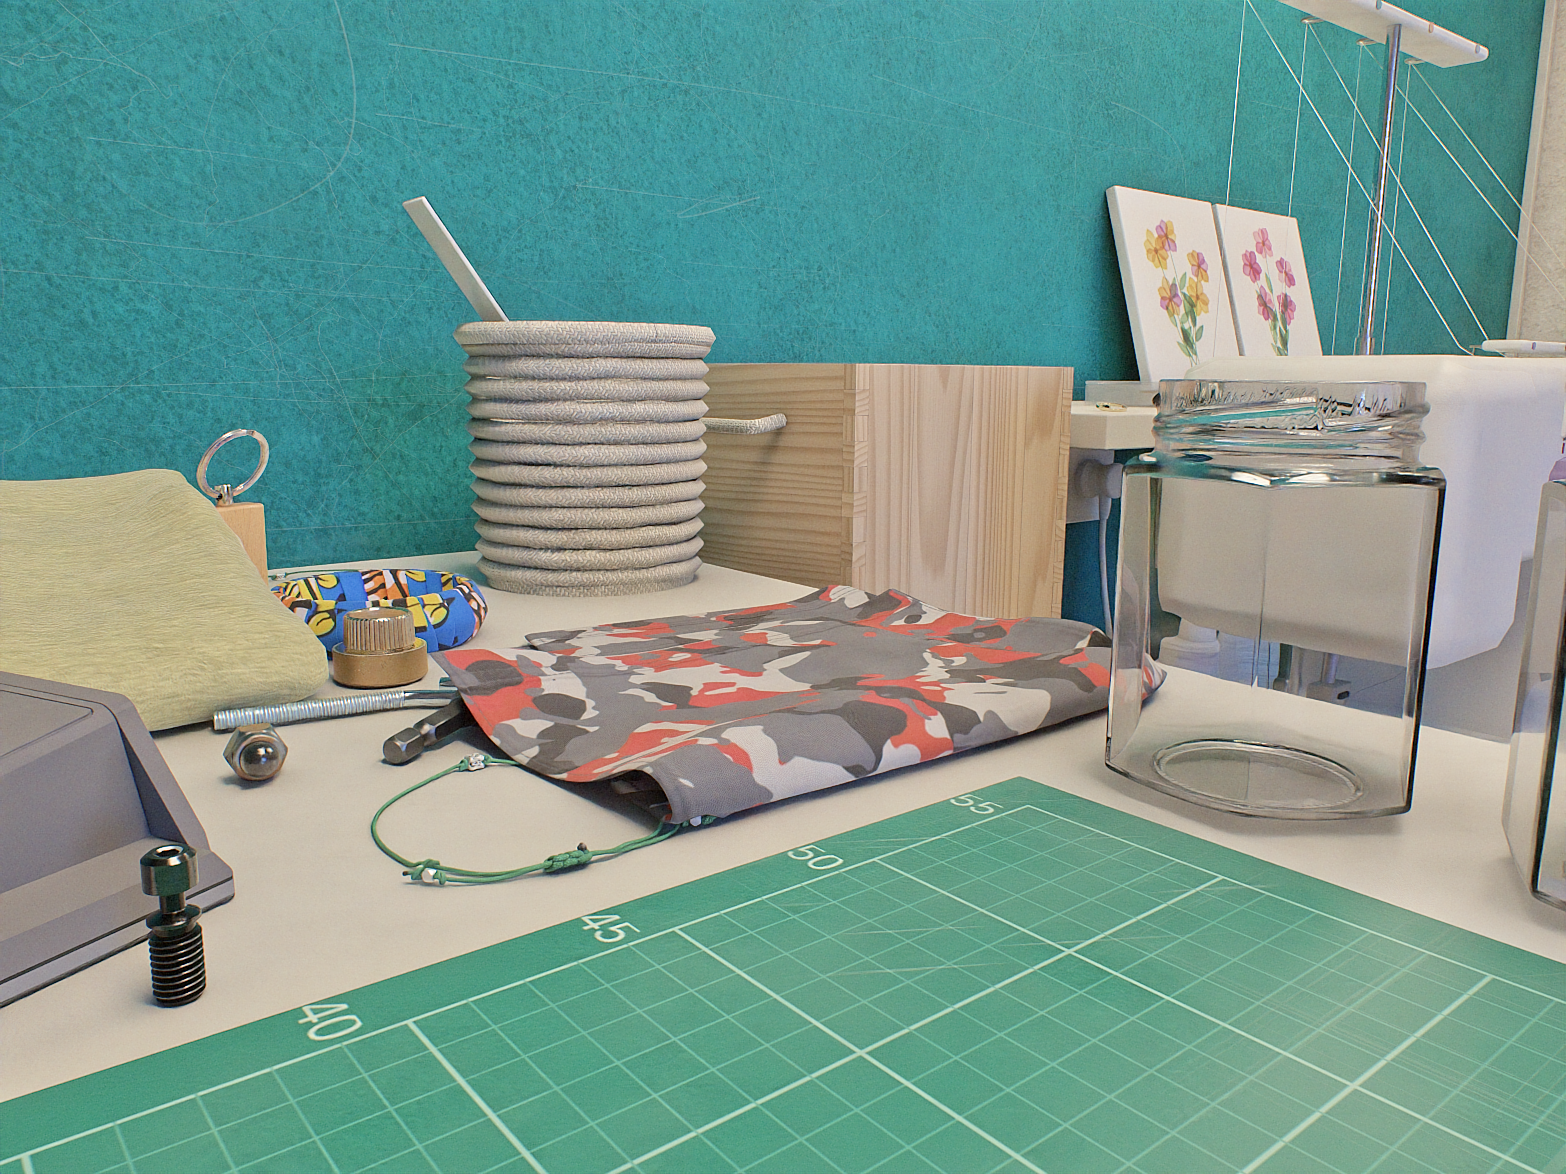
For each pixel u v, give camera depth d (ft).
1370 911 0.727
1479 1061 0.568
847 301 2.927
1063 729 1.127
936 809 0.890
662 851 0.831
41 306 1.860
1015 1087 0.543
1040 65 3.253
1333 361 1.681
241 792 0.938
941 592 2.117
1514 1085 0.549
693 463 1.837
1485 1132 0.514
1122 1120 0.520
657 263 2.564
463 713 1.071
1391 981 0.642
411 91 2.177
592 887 0.772
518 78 2.304
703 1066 0.557
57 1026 0.603
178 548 1.285
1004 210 3.244
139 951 0.681
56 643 1.036
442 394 2.298
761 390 2.108
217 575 1.240
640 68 2.471
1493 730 2.153
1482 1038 0.588
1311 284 4.359
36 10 1.801
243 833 0.856
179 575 1.229
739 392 2.160
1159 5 3.550
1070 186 3.407
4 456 1.857
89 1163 0.485
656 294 2.574
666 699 1.111
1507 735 2.136
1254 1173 0.486
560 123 2.374
